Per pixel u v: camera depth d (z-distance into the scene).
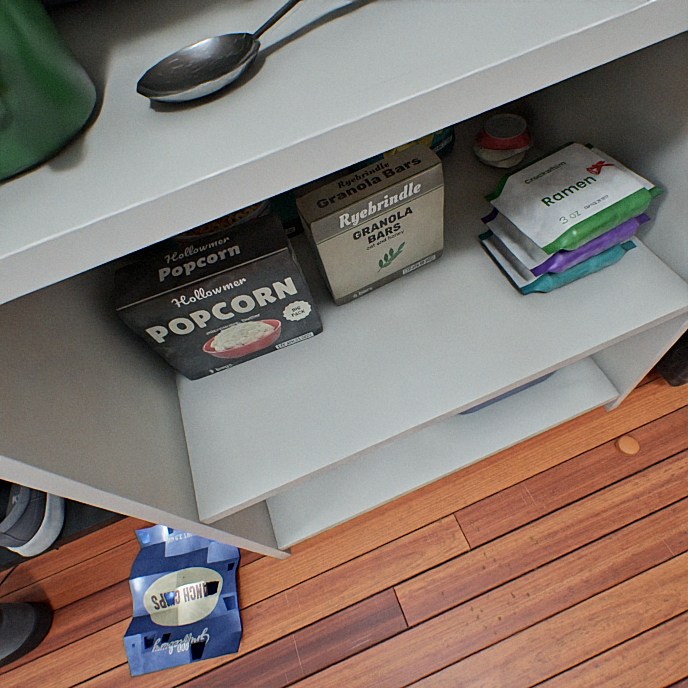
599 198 0.417
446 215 0.572
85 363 0.340
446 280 0.518
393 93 0.160
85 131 0.183
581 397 0.663
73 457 0.282
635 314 0.455
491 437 0.654
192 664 0.624
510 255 0.500
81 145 0.177
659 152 0.433
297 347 0.503
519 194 0.445
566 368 0.691
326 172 0.169
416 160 0.432
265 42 0.198
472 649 0.581
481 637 0.586
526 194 0.438
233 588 0.643
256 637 0.629
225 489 0.430
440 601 0.615
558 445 0.698
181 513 0.390
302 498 0.654
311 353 0.496
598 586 0.594
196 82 0.187
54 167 0.172
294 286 0.428
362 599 0.634
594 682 0.543
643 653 0.550
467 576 0.625
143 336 0.418
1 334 0.265
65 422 0.288
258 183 0.162
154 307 0.393
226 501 0.423
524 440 0.660
